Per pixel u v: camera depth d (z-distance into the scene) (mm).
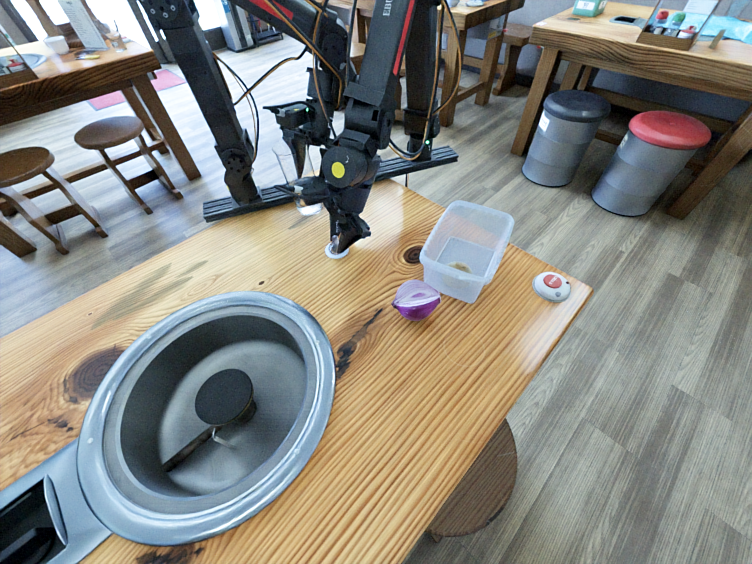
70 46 1640
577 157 1801
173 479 500
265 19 491
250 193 722
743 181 1920
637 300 1412
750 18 1847
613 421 1103
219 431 561
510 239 1677
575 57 1670
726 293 1420
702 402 1133
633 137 1549
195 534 374
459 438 434
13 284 1593
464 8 1901
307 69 572
